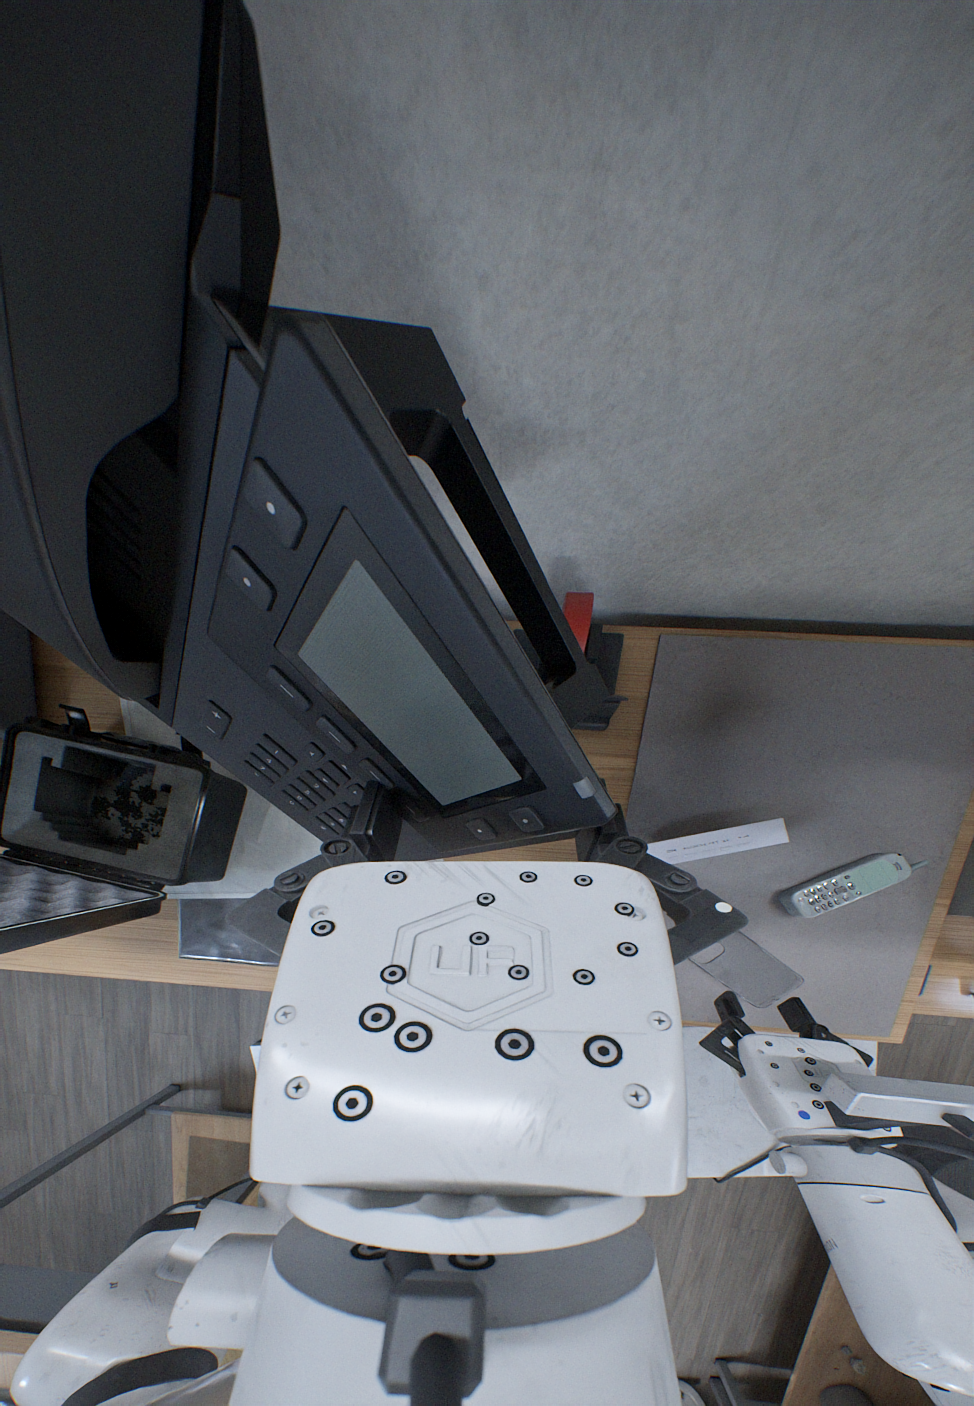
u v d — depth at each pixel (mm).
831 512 307
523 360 230
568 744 102
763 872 458
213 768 473
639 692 434
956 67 142
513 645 87
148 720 467
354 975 89
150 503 99
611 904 99
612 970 88
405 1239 55
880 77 144
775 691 424
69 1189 1713
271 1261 65
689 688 428
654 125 156
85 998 1542
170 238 60
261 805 478
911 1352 205
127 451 90
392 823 161
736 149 160
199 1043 1550
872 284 193
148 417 80
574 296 203
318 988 88
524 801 125
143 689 180
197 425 79
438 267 197
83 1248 1768
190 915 508
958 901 483
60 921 319
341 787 188
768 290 197
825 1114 299
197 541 103
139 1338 326
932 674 413
